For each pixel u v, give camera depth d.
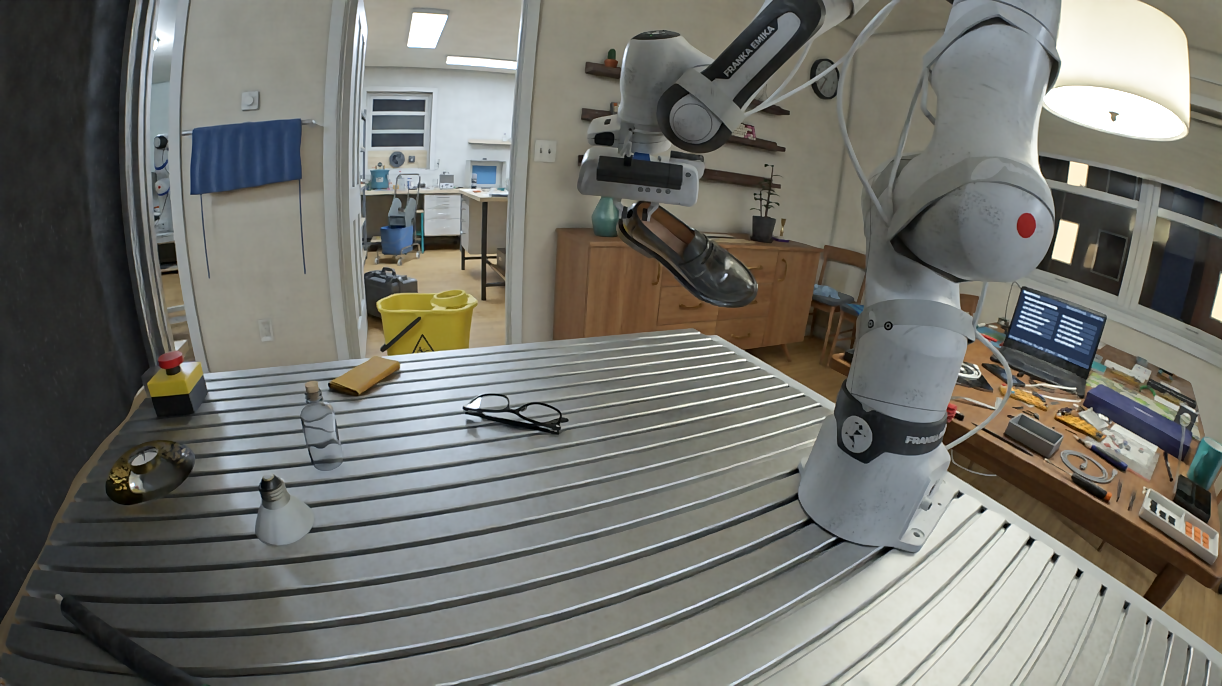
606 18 2.101
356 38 1.886
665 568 0.384
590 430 0.597
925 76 0.332
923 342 0.359
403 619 0.298
